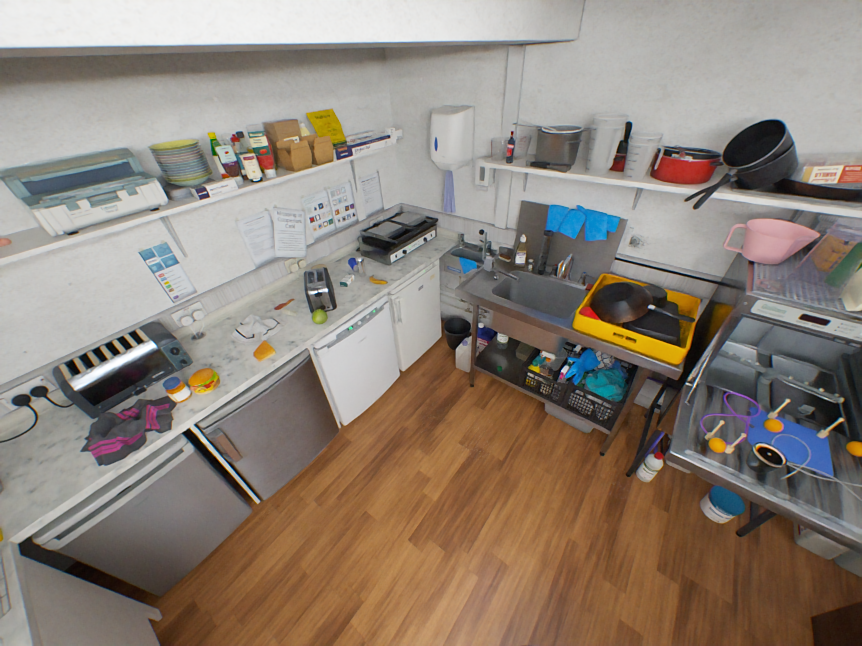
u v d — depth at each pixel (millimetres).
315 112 1883
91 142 1305
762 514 1610
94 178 1239
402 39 806
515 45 1695
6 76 1103
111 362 1411
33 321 1353
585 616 1532
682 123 1499
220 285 1878
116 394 1450
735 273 1428
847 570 1619
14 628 897
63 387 1313
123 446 1291
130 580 1466
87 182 1228
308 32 635
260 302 2083
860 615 1283
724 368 1592
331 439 2247
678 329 1607
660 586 1605
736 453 1178
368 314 2070
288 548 1804
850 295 1079
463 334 2806
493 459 2145
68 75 1203
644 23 1408
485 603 1585
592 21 1503
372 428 2368
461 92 2026
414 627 1530
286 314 1970
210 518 1682
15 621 909
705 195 1311
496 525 1845
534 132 1894
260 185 1602
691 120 1476
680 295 1788
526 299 2340
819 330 1075
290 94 1822
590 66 1590
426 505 1944
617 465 2077
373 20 730
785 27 1200
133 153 1411
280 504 1987
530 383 2184
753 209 1505
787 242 1180
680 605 1547
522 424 2336
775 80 1276
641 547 1732
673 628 1487
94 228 1225
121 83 1312
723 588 1588
